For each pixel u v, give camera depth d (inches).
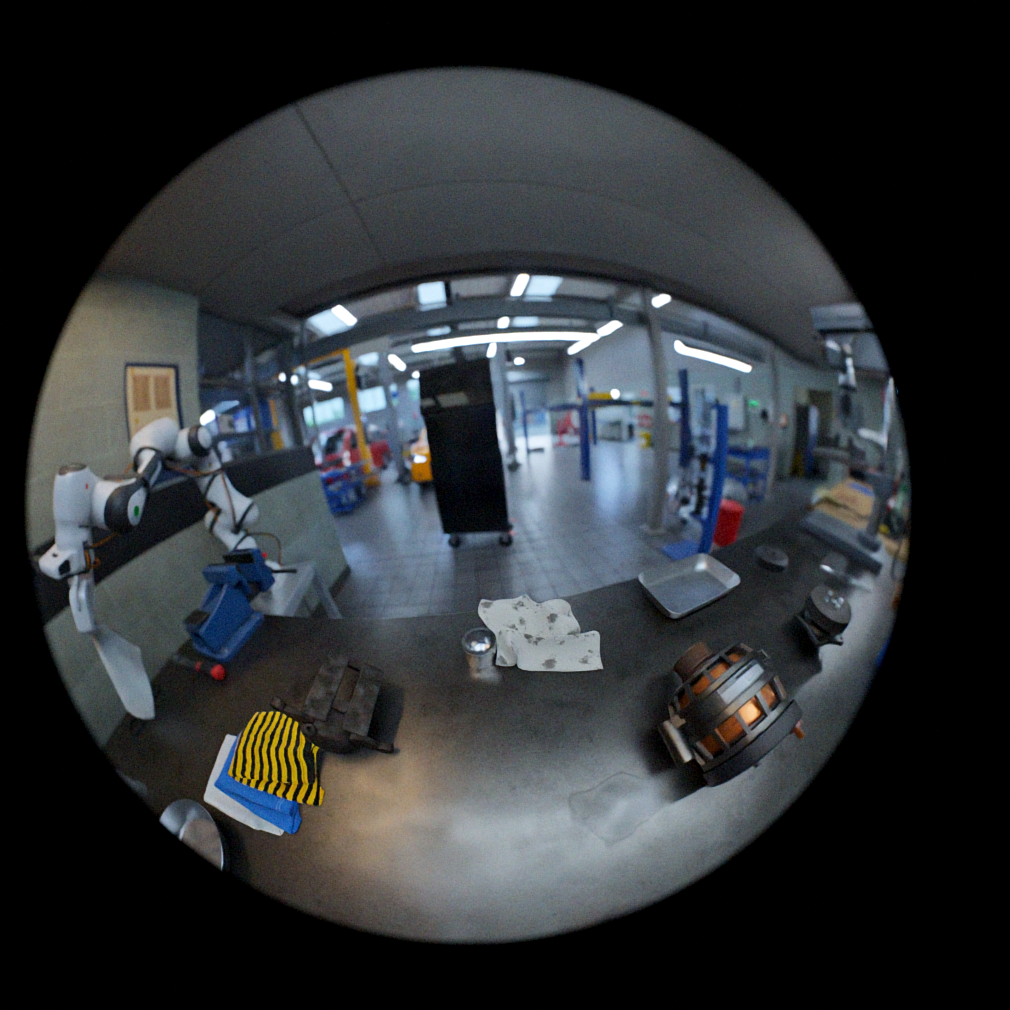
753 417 119.94
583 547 87.41
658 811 2.88
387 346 70.43
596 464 217.88
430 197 21.17
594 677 11.32
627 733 7.41
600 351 350.95
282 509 58.40
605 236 29.94
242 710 8.86
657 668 10.30
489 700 11.37
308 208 15.68
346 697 11.71
